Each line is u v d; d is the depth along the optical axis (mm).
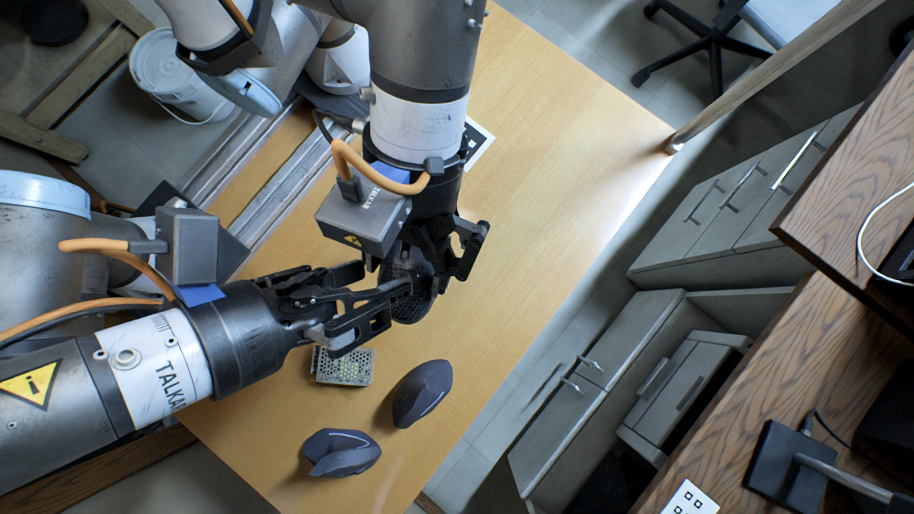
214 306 236
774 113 1485
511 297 583
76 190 259
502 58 632
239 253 548
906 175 692
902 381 627
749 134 1476
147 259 465
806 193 689
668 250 1145
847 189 690
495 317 580
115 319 585
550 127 616
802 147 793
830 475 558
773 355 655
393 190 201
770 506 625
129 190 1471
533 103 622
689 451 637
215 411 567
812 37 371
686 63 1514
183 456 754
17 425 170
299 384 570
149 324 220
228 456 558
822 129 870
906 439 568
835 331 659
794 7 1035
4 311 224
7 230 228
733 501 627
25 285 231
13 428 169
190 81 1262
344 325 256
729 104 493
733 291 895
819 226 682
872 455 633
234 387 242
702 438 639
